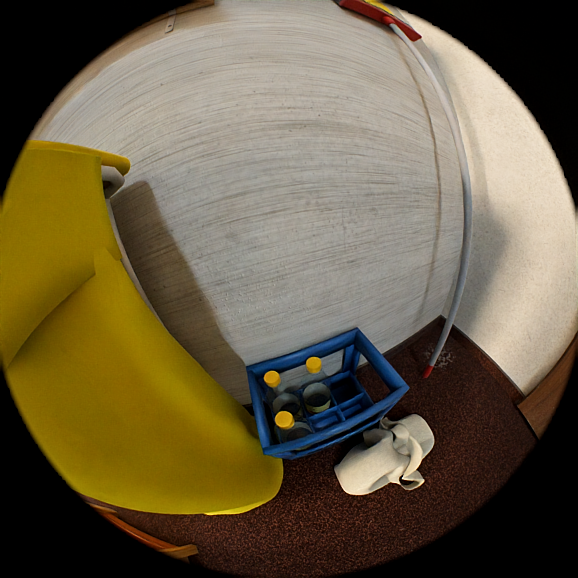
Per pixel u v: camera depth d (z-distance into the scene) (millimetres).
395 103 166
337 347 371
